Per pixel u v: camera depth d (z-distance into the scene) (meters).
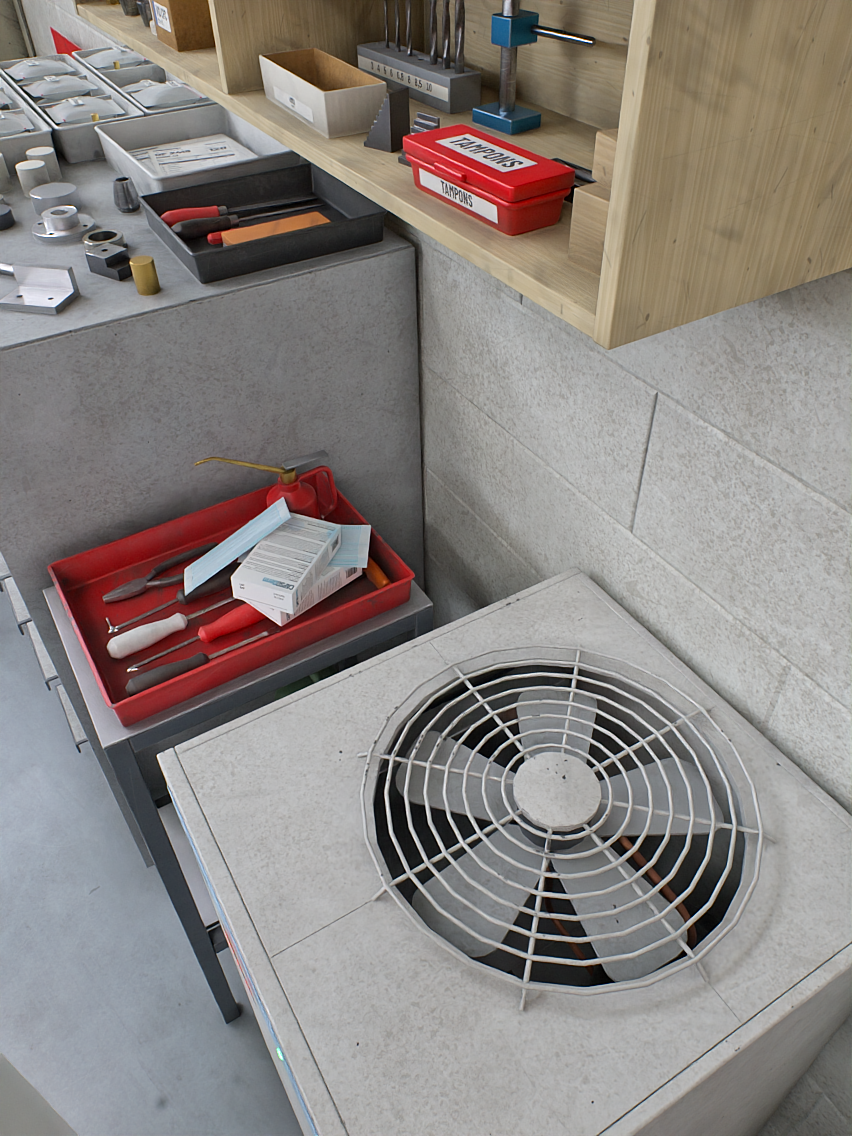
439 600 1.688
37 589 1.250
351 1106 0.686
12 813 1.933
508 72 0.823
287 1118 1.477
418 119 0.770
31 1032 1.590
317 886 0.824
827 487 0.774
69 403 1.116
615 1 0.777
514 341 1.131
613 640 1.051
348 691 1.001
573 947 1.190
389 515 1.534
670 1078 0.696
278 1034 0.727
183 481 1.272
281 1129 1.466
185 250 1.137
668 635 1.065
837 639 0.829
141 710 1.039
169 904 1.765
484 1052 0.713
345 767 0.923
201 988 1.640
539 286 0.589
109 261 1.167
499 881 0.864
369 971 0.764
